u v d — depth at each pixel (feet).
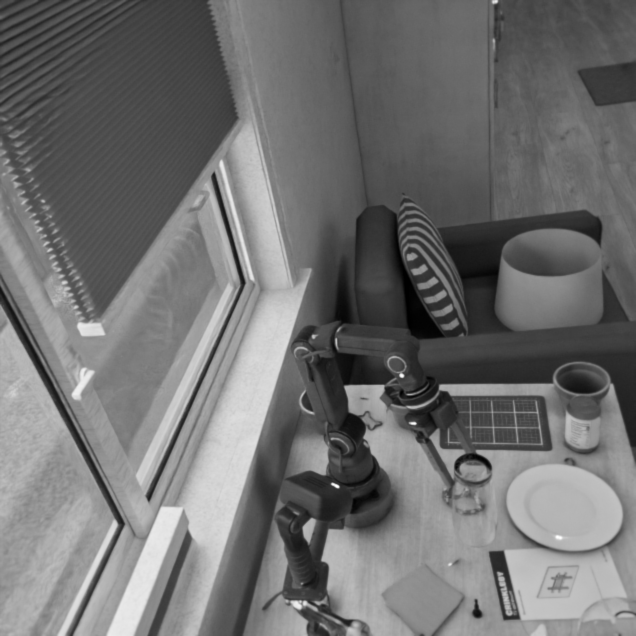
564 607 4.012
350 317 9.418
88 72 3.325
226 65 5.245
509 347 6.676
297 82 6.988
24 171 2.920
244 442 4.862
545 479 4.704
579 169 13.576
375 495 4.662
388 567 4.413
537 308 7.303
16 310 3.226
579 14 21.893
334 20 9.048
